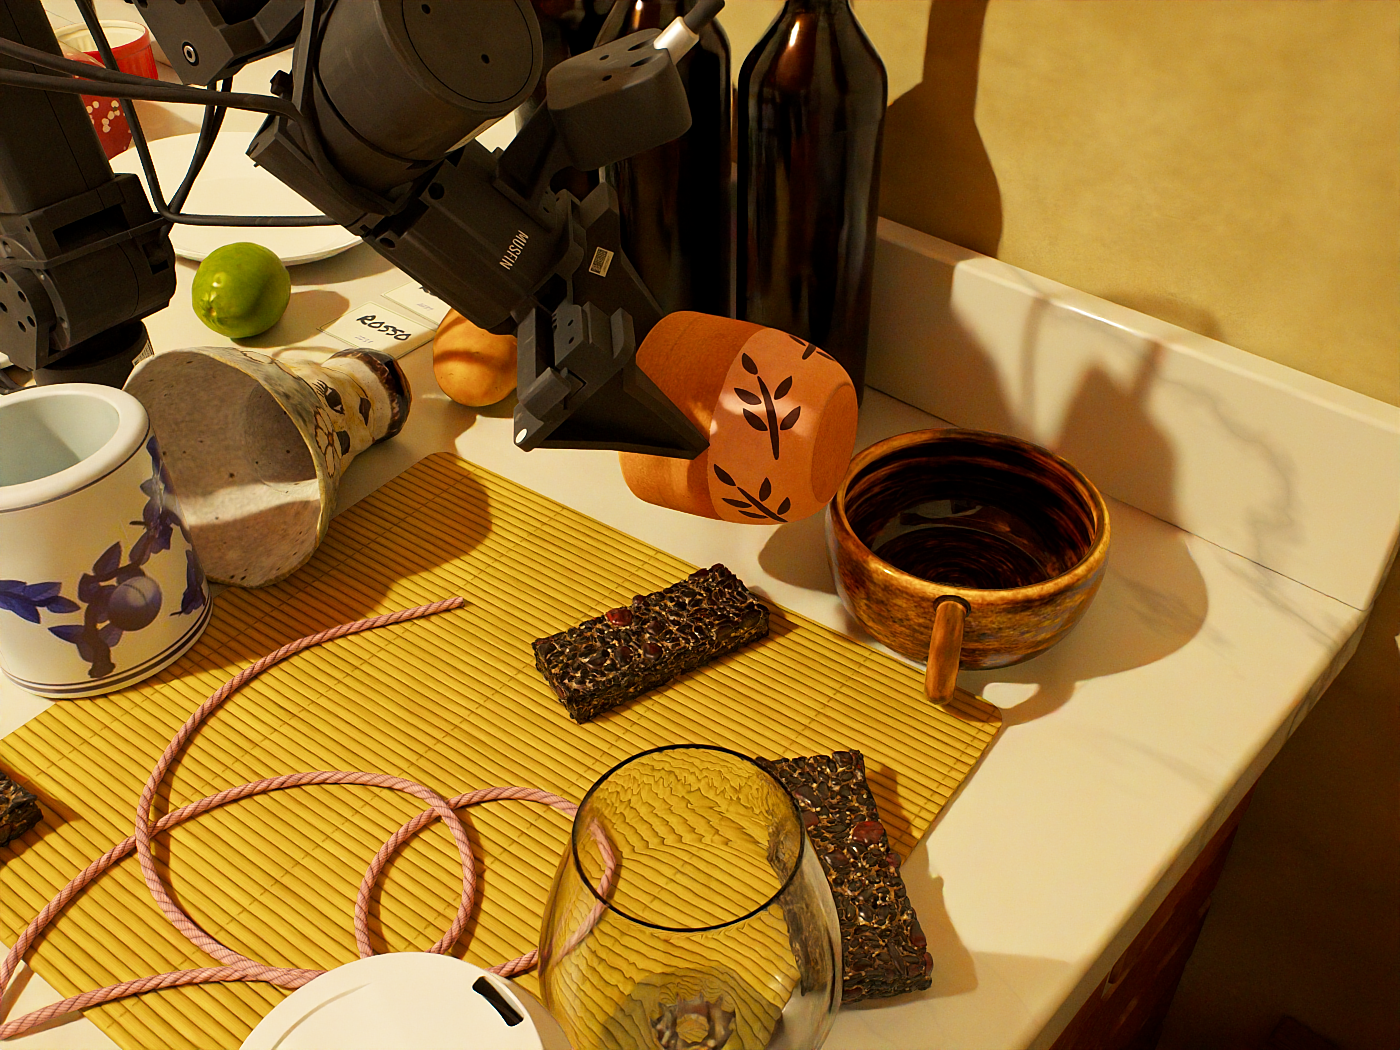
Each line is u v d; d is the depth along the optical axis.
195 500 0.672
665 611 0.604
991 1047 0.456
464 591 0.639
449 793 0.541
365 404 0.693
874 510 0.656
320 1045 0.306
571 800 0.538
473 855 0.517
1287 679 0.594
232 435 0.677
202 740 0.565
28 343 0.653
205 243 0.927
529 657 0.603
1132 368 0.653
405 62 0.401
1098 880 0.510
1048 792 0.544
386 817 0.532
